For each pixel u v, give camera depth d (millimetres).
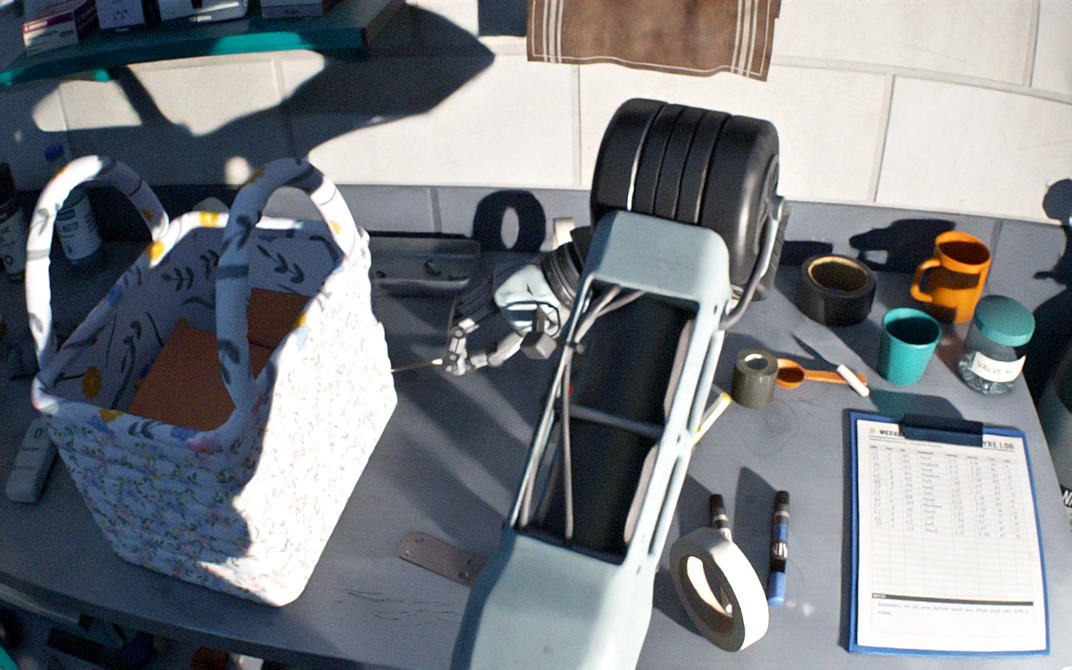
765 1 905
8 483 893
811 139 1093
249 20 946
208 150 1223
